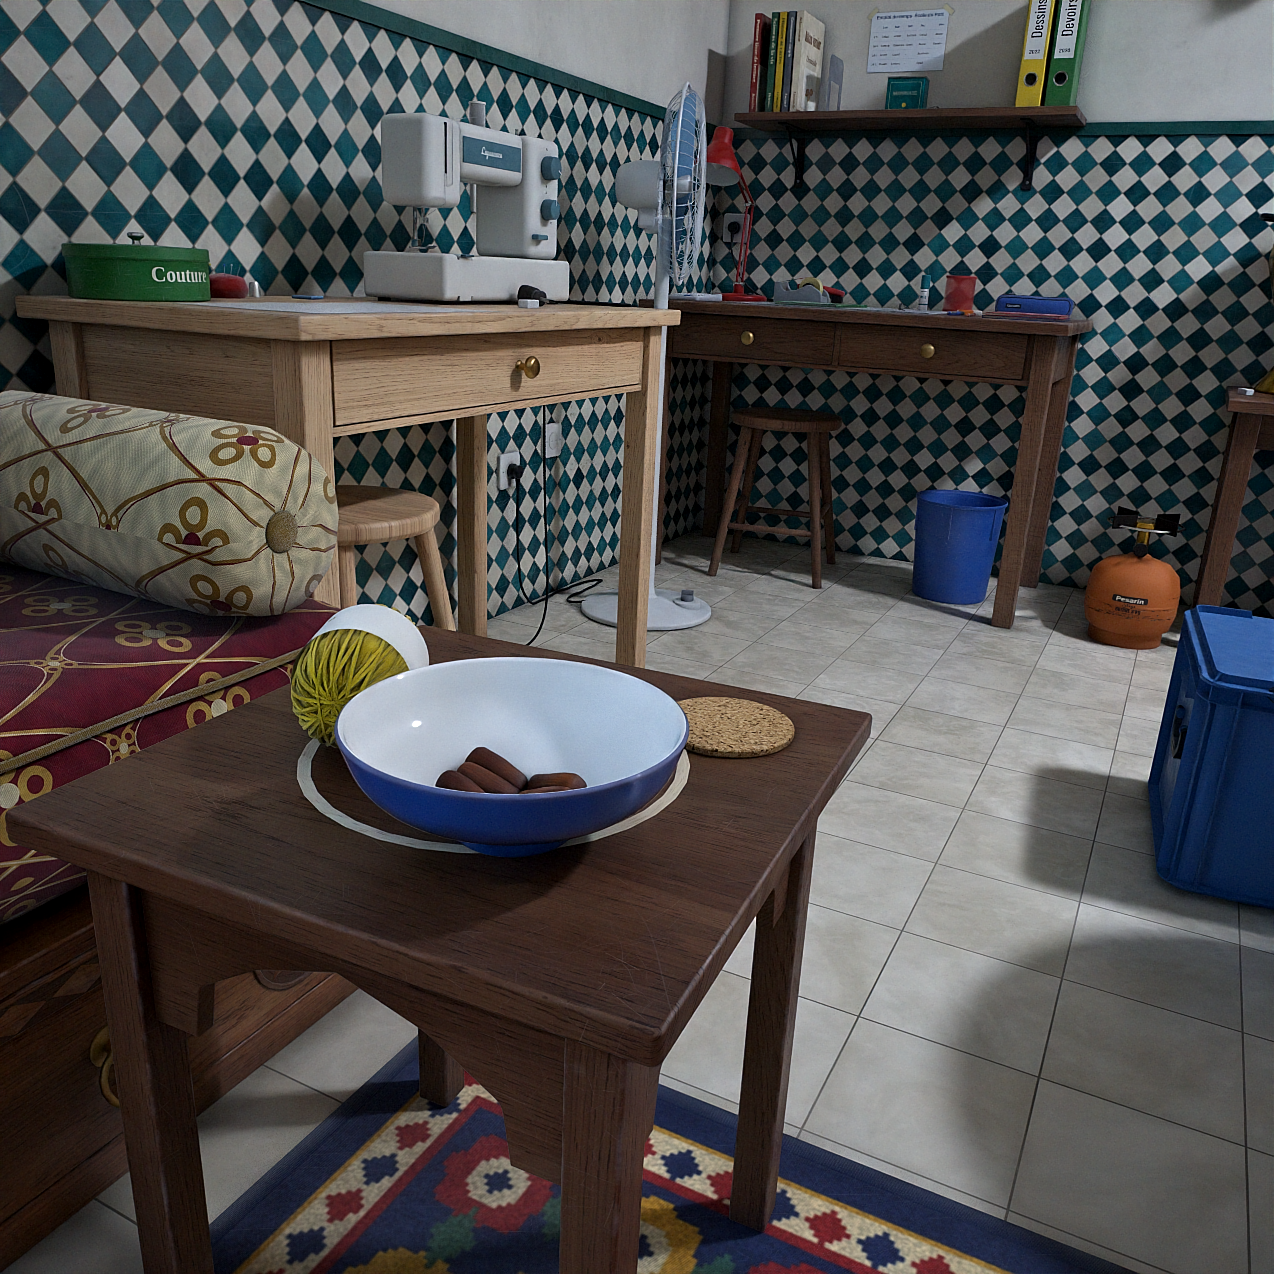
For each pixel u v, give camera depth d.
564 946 0.524
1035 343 2.490
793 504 3.431
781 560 3.256
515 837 0.537
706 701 0.820
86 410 1.054
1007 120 2.744
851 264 3.150
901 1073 1.151
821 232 3.165
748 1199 0.936
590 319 1.746
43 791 0.819
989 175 2.919
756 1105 0.904
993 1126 1.083
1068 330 2.428
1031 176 2.869
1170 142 2.708
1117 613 2.556
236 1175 0.983
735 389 3.417
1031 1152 1.052
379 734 0.639
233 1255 0.897
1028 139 2.767
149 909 0.652
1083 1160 1.045
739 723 0.782
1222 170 2.674
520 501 2.610
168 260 1.374
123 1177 0.975
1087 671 2.416
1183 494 2.909
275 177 1.766
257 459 0.968
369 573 2.162
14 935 0.851
